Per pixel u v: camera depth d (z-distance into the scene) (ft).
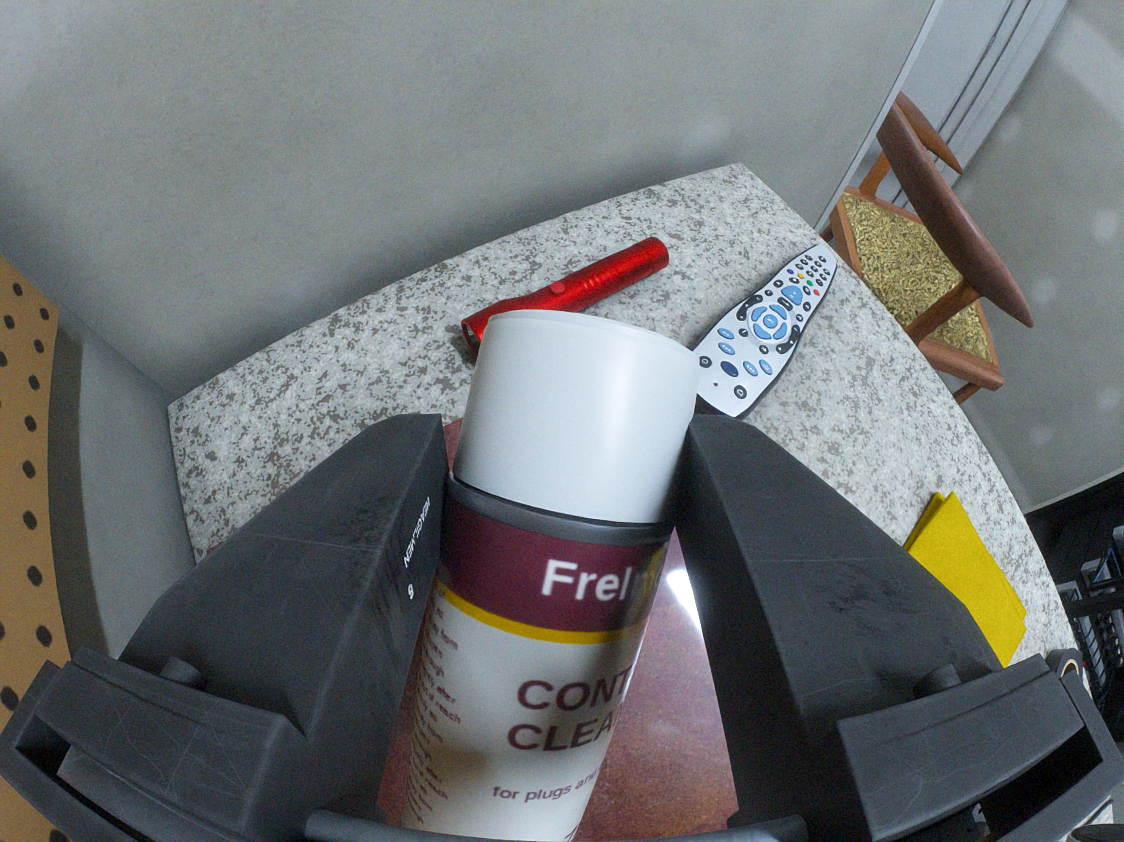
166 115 0.518
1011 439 3.693
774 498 0.236
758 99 1.225
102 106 0.421
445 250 1.209
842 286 1.159
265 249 0.885
